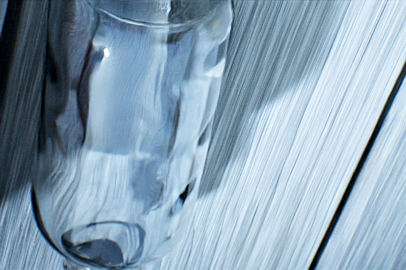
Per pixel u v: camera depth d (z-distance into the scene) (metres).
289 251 0.304
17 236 0.270
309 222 0.299
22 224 0.268
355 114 0.278
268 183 0.284
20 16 0.232
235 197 0.284
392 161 0.293
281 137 0.275
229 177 0.279
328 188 0.292
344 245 0.310
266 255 0.302
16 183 0.259
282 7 0.249
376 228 0.309
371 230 0.309
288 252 0.304
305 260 0.309
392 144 0.289
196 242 0.291
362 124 0.281
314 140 0.279
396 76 0.274
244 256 0.300
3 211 0.264
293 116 0.272
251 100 0.264
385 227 0.310
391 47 0.267
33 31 0.234
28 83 0.242
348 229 0.306
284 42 0.256
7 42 0.245
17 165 0.256
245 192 0.284
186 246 0.290
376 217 0.306
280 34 0.254
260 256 0.302
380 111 0.280
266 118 0.269
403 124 0.285
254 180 0.282
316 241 0.305
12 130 0.249
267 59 0.258
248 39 0.252
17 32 0.234
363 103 0.276
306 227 0.300
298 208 0.294
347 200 0.307
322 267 0.318
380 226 0.309
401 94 0.285
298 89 0.266
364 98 0.275
